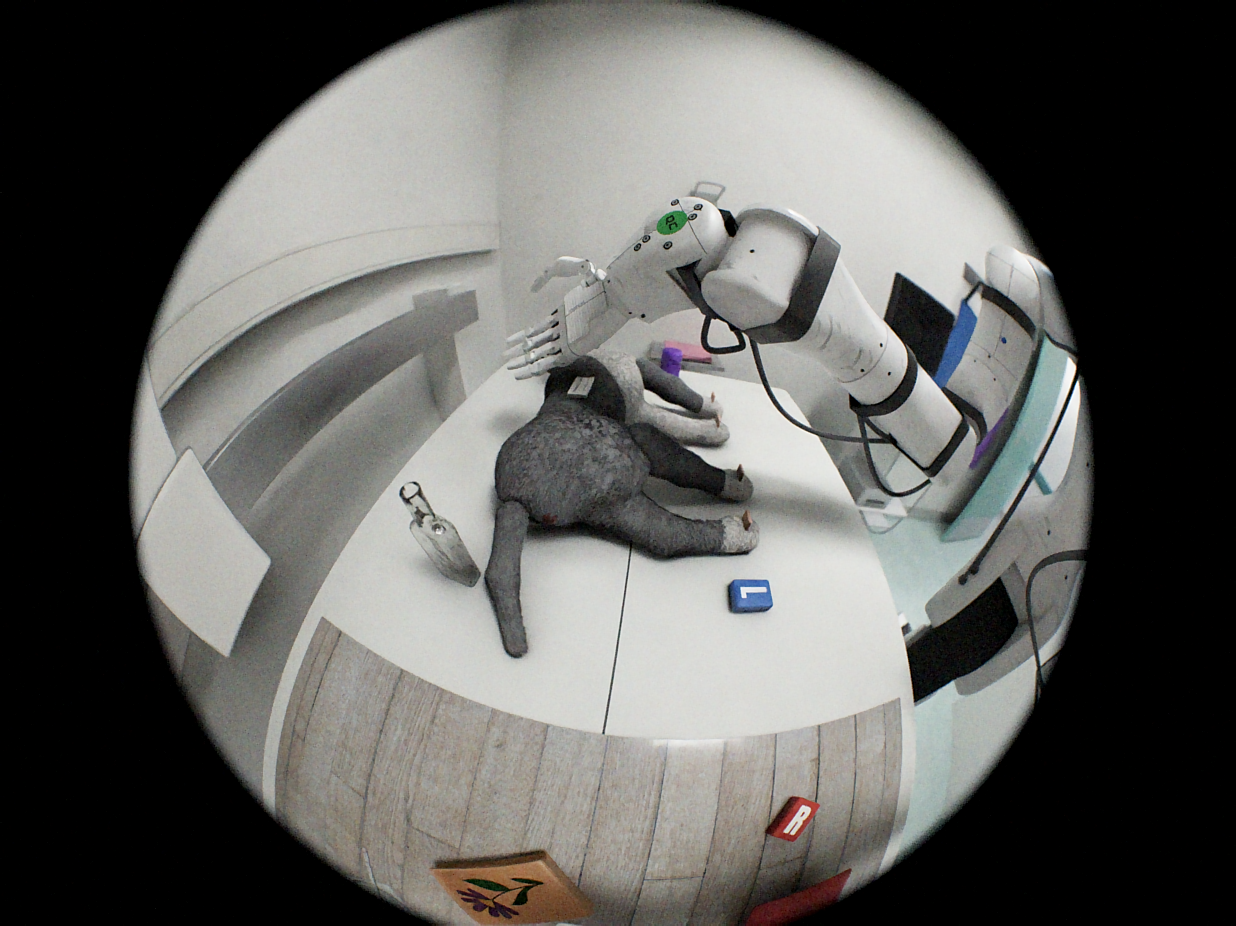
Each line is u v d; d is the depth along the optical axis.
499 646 0.210
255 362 0.189
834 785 0.096
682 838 0.091
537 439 0.264
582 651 0.214
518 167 0.596
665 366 0.557
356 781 0.078
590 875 0.063
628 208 0.695
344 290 0.328
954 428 0.159
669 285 0.218
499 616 0.212
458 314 0.527
